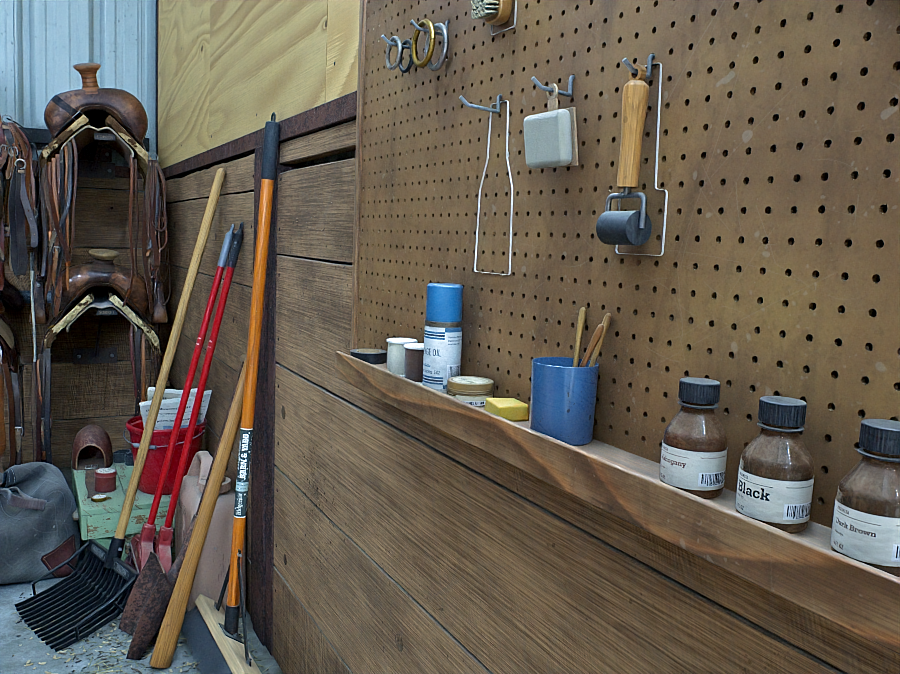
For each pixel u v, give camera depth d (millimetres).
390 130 1304
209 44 2700
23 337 3612
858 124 572
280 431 2035
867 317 570
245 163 2289
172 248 3466
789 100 623
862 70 569
